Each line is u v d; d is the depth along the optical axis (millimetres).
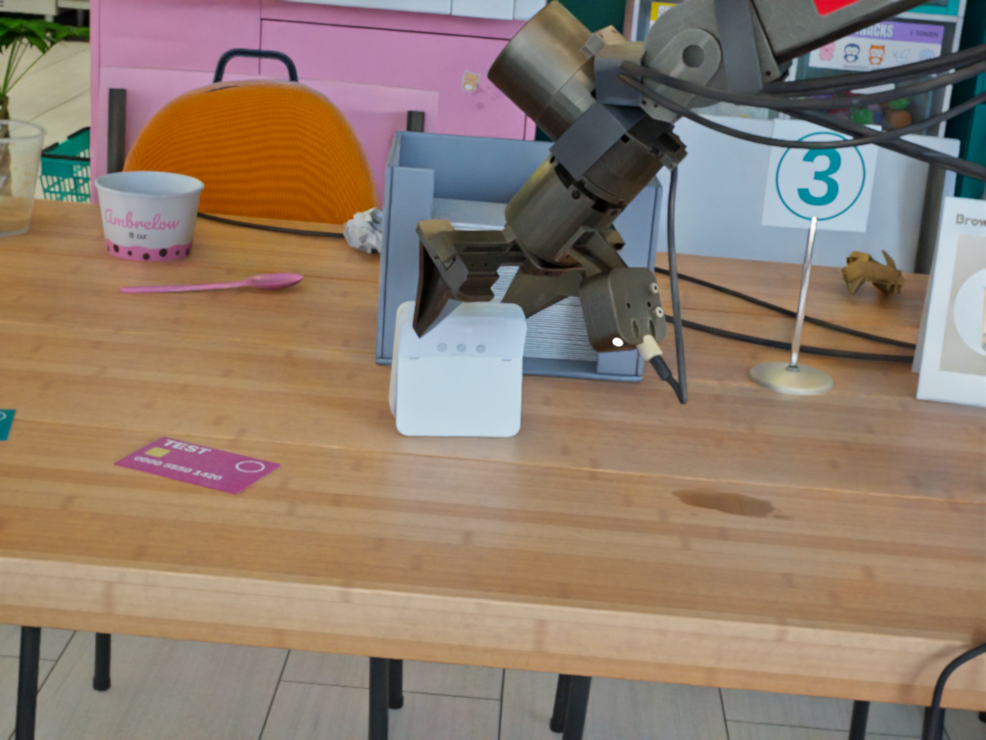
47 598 871
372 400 1141
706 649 865
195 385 1142
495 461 1052
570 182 987
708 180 1939
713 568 921
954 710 2298
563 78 952
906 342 1362
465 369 1085
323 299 1367
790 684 870
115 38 3118
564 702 2138
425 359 1080
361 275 1448
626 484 1030
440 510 969
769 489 1041
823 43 909
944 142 1906
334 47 3107
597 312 974
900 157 1918
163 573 864
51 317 1263
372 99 1957
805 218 1214
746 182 1940
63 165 4243
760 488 1042
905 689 868
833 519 1003
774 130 1192
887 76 877
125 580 866
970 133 3553
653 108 934
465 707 2202
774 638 862
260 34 3111
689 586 897
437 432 1084
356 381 1177
